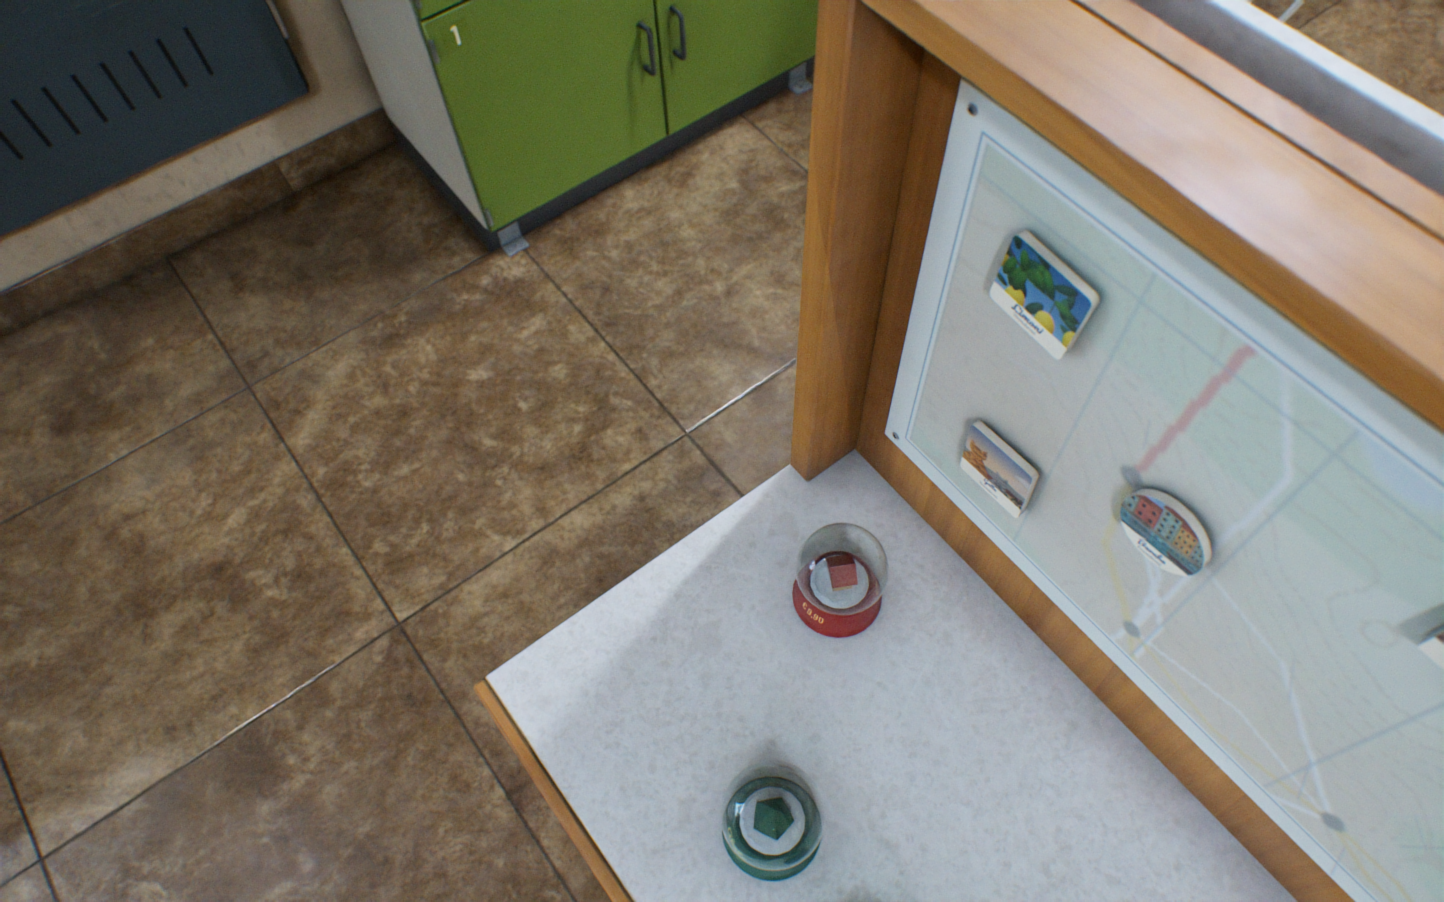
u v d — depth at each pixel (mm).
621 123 2053
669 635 798
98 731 1634
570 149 2015
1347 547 467
